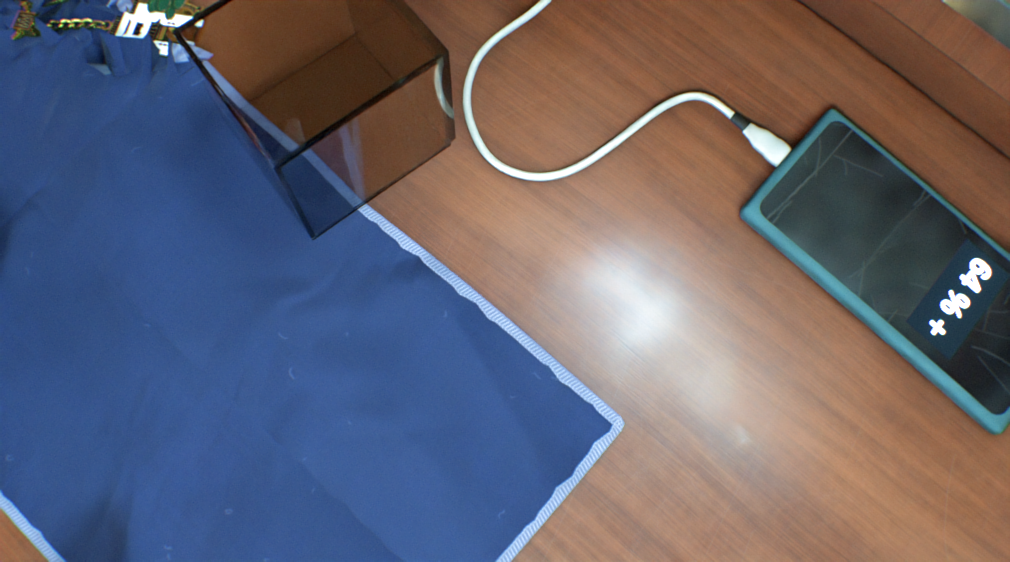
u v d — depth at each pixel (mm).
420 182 396
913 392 368
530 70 413
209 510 354
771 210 382
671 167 398
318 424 364
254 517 353
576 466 359
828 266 374
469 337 375
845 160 389
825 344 374
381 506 354
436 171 398
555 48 416
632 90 410
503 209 393
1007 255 376
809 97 409
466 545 350
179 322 377
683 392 369
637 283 382
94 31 416
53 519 352
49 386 369
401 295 380
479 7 423
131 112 407
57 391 368
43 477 357
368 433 363
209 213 392
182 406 366
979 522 351
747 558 348
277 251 386
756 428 364
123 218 391
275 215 391
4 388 368
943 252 376
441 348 374
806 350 373
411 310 378
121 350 373
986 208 393
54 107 408
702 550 350
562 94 409
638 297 381
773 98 409
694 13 422
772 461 360
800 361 372
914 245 377
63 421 364
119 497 355
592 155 396
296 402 367
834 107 407
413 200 394
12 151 402
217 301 380
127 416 365
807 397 368
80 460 359
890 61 413
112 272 383
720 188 395
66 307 379
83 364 371
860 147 391
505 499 355
